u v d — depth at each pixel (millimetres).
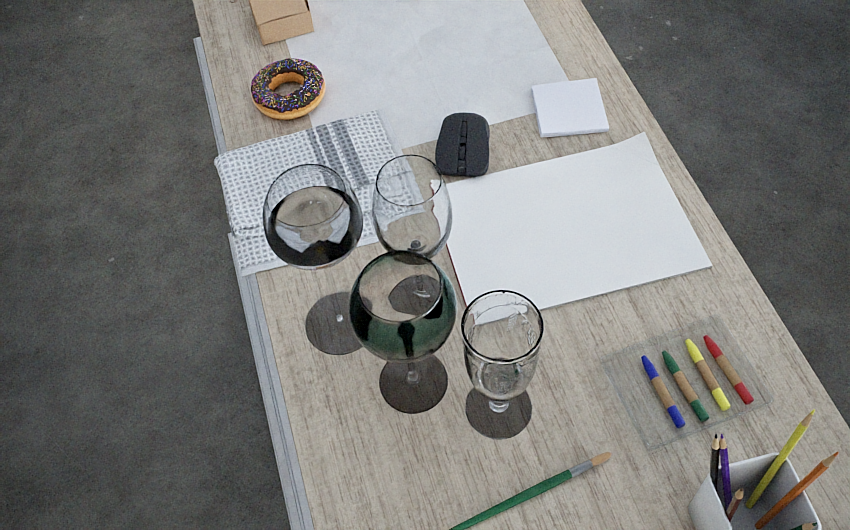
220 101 1212
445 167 1097
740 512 850
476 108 1176
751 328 966
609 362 952
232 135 1174
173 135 2479
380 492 884
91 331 2125
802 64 2497
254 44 1274
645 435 903
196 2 1335
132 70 2641
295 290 1028
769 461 798
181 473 1907
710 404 918
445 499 876
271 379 1205
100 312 2155
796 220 2193
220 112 1200
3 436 1981
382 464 901
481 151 1095
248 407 1987
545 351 964
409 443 912
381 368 963
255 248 1060
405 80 1214
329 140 1134
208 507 1860
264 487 1878
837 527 839
